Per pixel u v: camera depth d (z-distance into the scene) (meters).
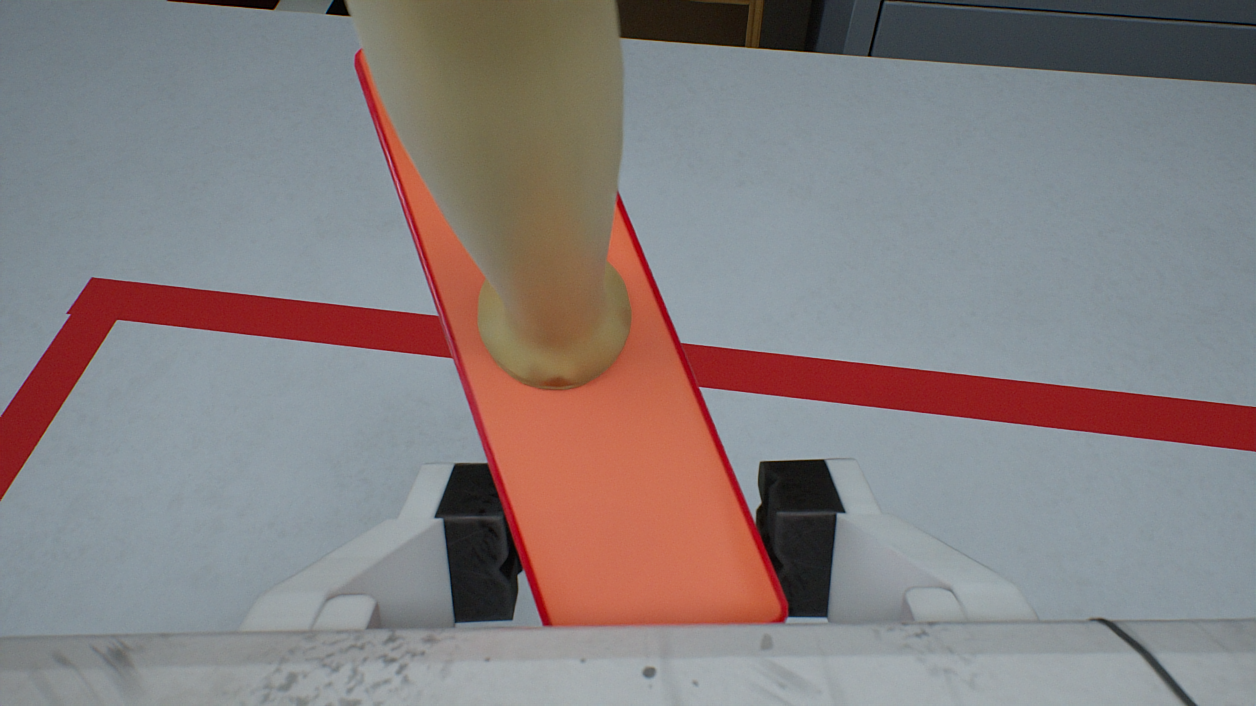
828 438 0.445
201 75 0.627
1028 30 0.706
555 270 0.078
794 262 0.517
